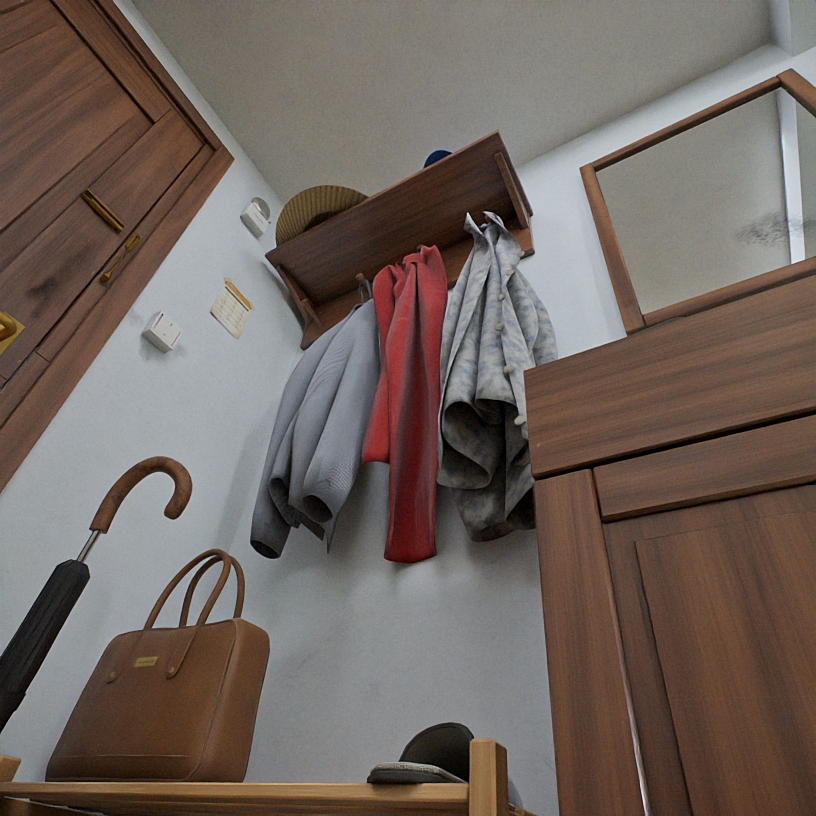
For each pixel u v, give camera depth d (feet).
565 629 1.328
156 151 4.569
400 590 3.026
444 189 4.726
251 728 2.293
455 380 2.914
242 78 5.211
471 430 2.958
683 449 1.468
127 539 3.354
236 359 4.696
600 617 1.304
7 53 3.607
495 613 2.656
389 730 2.557
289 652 3.147
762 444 1.368
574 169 4.987
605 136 5.081
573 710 1.209
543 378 1.906
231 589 3.746
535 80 5.020
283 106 5.366
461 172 4.605
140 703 2.302
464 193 4.738
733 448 1.400
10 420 2.918
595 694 1.206
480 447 2.878
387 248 5.198
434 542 3.017
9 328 2.932
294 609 3.337
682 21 4.606
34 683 2.708
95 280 3.680
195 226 4.720
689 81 4.924
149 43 4.877
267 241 5.628
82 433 3.294
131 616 3.238
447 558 3.002
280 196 6.064
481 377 2.880
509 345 2.970
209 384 4.332
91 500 3.226
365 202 4.878
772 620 1.134
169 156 4.693
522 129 5.341
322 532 3.441
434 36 4.831
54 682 2.786
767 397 1.440
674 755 1.086
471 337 3.222
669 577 1.290
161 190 4.489
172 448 3.843
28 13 3.869
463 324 3.227
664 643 1.208
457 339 3.143
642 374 1.697
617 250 3.820
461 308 3.467
